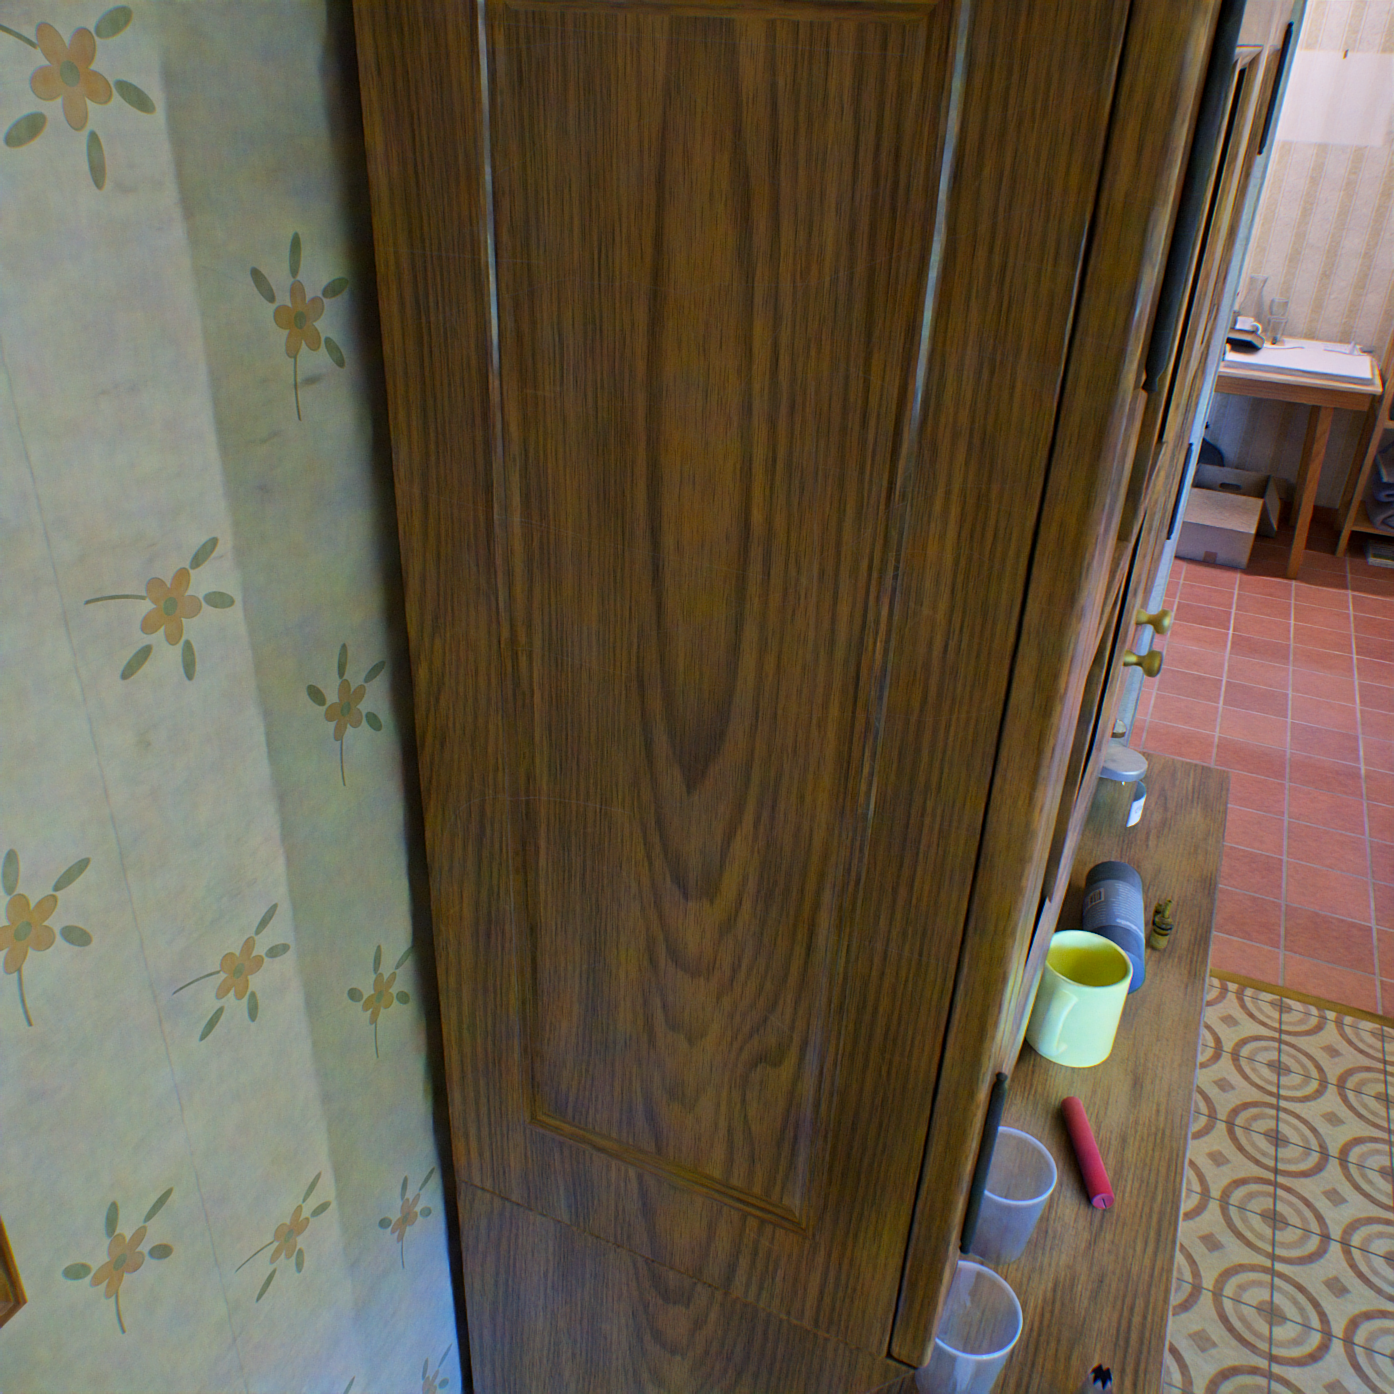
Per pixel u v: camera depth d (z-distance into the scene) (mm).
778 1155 608
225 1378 602
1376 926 2915
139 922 477
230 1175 568
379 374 536
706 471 461
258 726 515
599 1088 643
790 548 460
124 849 461
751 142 402
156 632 451
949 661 454
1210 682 3995
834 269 409
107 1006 471
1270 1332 1987
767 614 477
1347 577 4828
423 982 694
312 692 543
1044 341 391
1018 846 476
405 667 606
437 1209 777
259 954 551
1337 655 4206
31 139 363
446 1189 782
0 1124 436
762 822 522
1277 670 4089
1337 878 3078
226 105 426
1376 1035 2593
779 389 435
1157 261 372
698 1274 677
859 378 421
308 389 497
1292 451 5294
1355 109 4689
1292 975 2751
